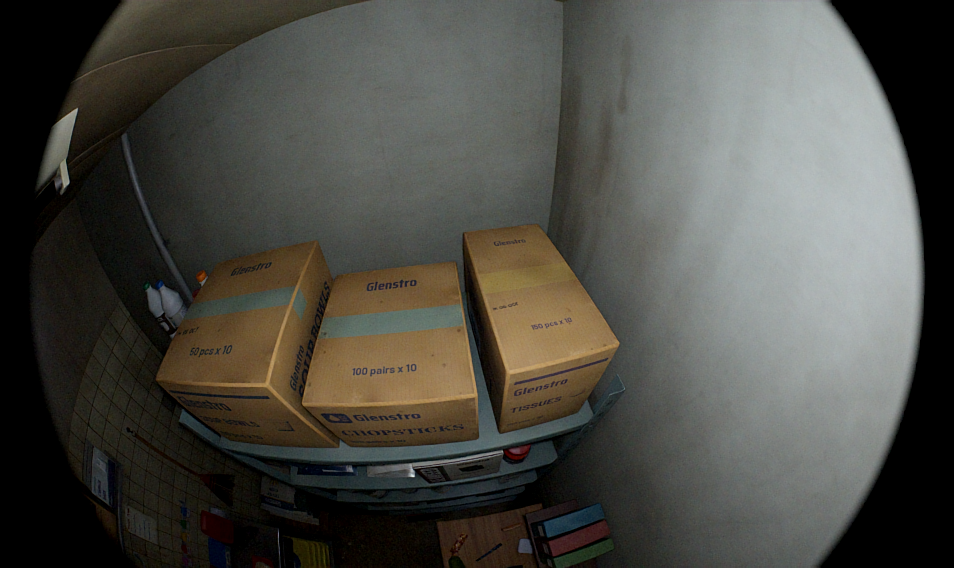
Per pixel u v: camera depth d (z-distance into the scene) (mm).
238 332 353
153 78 153
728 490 178
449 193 638
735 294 218
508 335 383
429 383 370
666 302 340
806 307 123
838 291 84
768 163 146
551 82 502
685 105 230
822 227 98
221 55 287
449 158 585
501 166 617
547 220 733
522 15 397
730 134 182
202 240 543
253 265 495
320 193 570
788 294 146
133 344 567
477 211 682
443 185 623
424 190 622
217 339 338
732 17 101
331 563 1000
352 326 449
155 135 310
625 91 328
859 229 54
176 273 540
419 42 412
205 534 496
